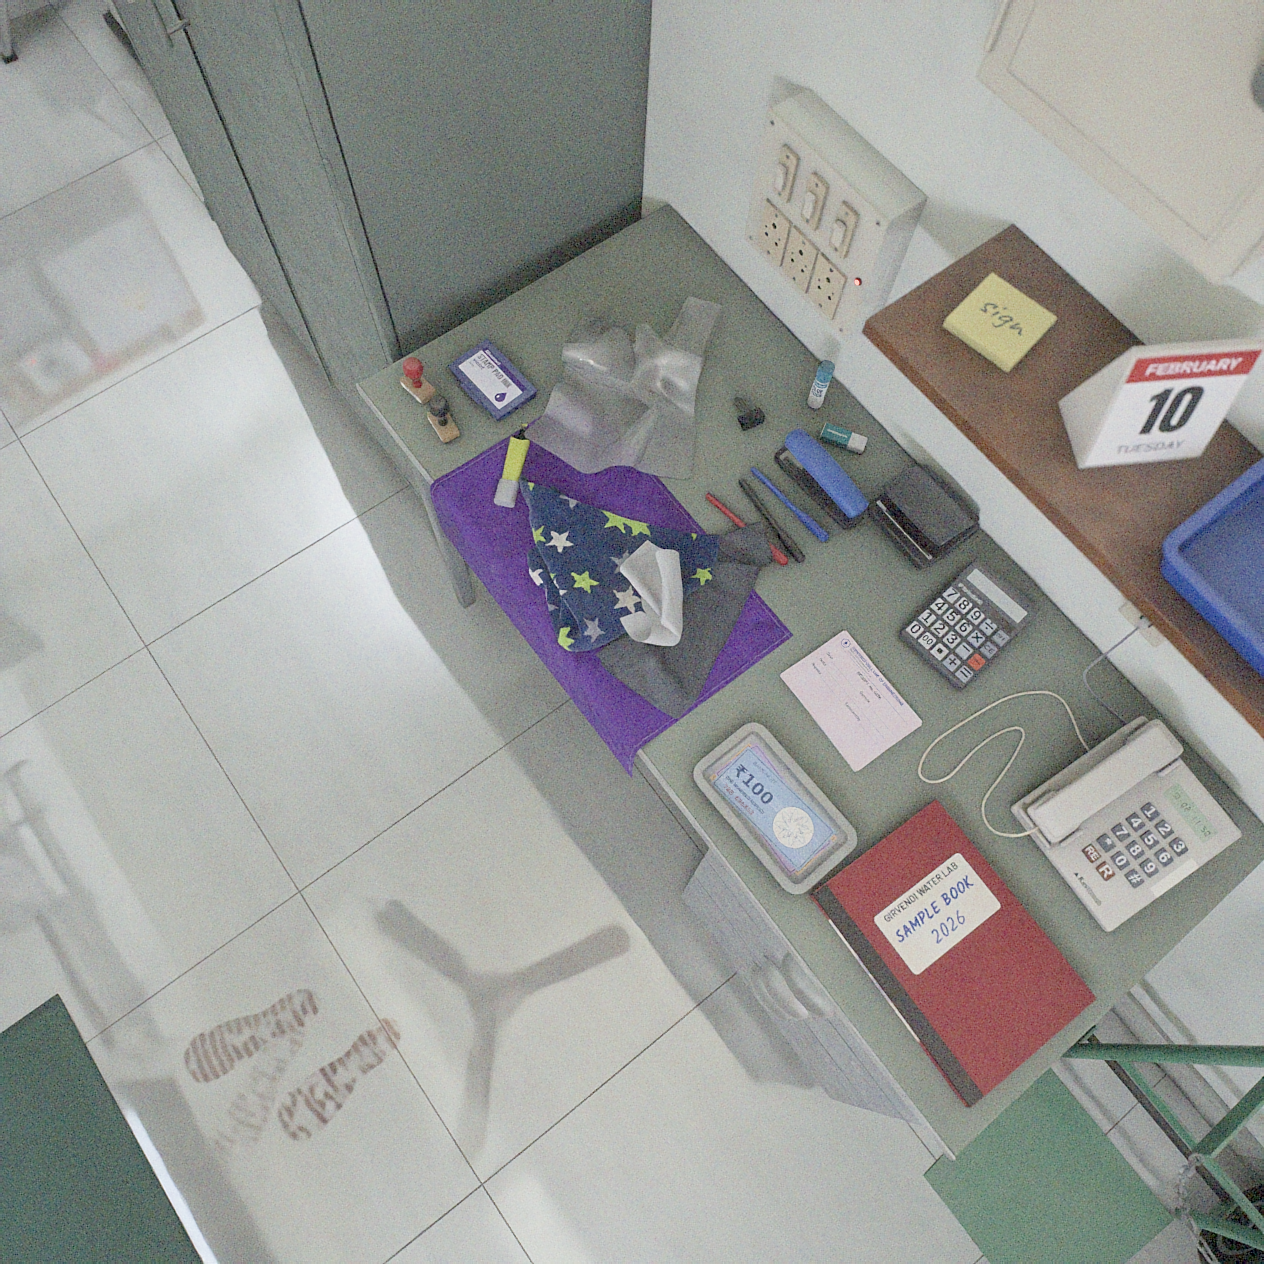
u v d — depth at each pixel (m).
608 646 1.267
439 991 1.840
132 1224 1.689
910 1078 1.105
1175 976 1.611
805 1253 1.704
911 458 1.387
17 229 2.439
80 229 2.442
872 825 1.203
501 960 1.861
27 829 1.925
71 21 2.695
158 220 2.457
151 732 1.999
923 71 0.997
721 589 1.302
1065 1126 1.779
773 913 1.164
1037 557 1.293
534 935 1.878
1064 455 0.917
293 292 1.900
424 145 1.236
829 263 1.190
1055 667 1.282
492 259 1.480
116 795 1.953
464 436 1.382
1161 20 0.689
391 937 1.871
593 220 1.558
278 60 1.103
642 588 1.265
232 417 2.262
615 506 1.348
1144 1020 1.766
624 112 1.414
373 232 1.295
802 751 1.234
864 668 1.269
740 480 1.359
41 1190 1.705
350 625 2.090
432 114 1.207
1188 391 0.847
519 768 1.990
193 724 2.007
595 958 1.866
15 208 2.462
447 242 1.394
